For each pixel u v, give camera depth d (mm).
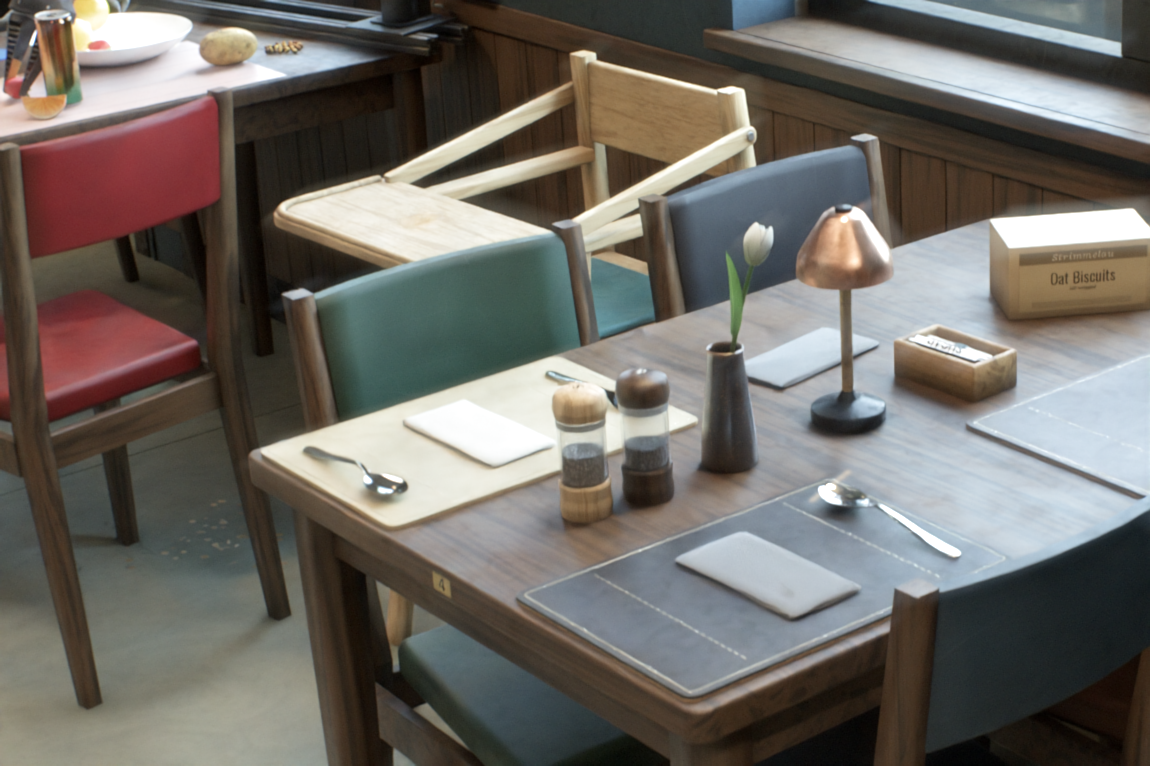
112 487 4099
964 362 2616
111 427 3599
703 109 3492
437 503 2407
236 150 4794
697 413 2617
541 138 4188
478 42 4259
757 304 2933
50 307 3890
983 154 3337
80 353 3690
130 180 3425
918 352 2662
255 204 4857
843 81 3487
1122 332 2805
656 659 2089
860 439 2537
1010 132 3294
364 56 4159
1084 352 2750
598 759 2539
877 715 2587
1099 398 2607
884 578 2221
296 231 3344
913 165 3461
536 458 2504
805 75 3597
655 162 3947
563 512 2374
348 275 4870
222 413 3762
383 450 2536
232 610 3902
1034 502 2377
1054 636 2068
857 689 2204
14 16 3958
